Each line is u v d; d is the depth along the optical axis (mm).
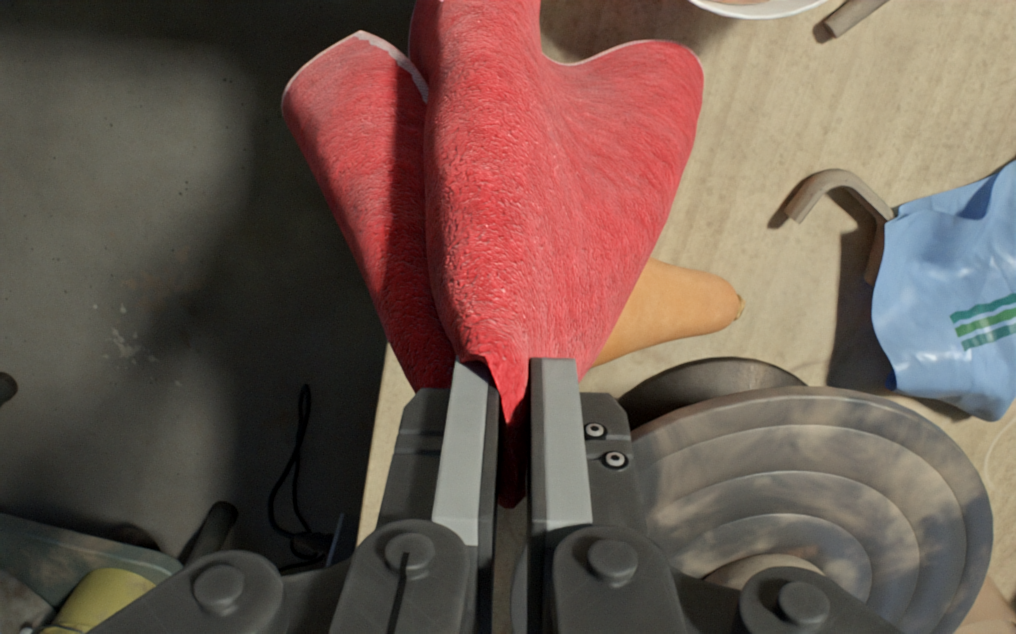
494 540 97
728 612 75
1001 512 484
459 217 130
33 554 1087
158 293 1355
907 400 442
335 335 1388
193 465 1537
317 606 75
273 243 1307
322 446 1504
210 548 1463
